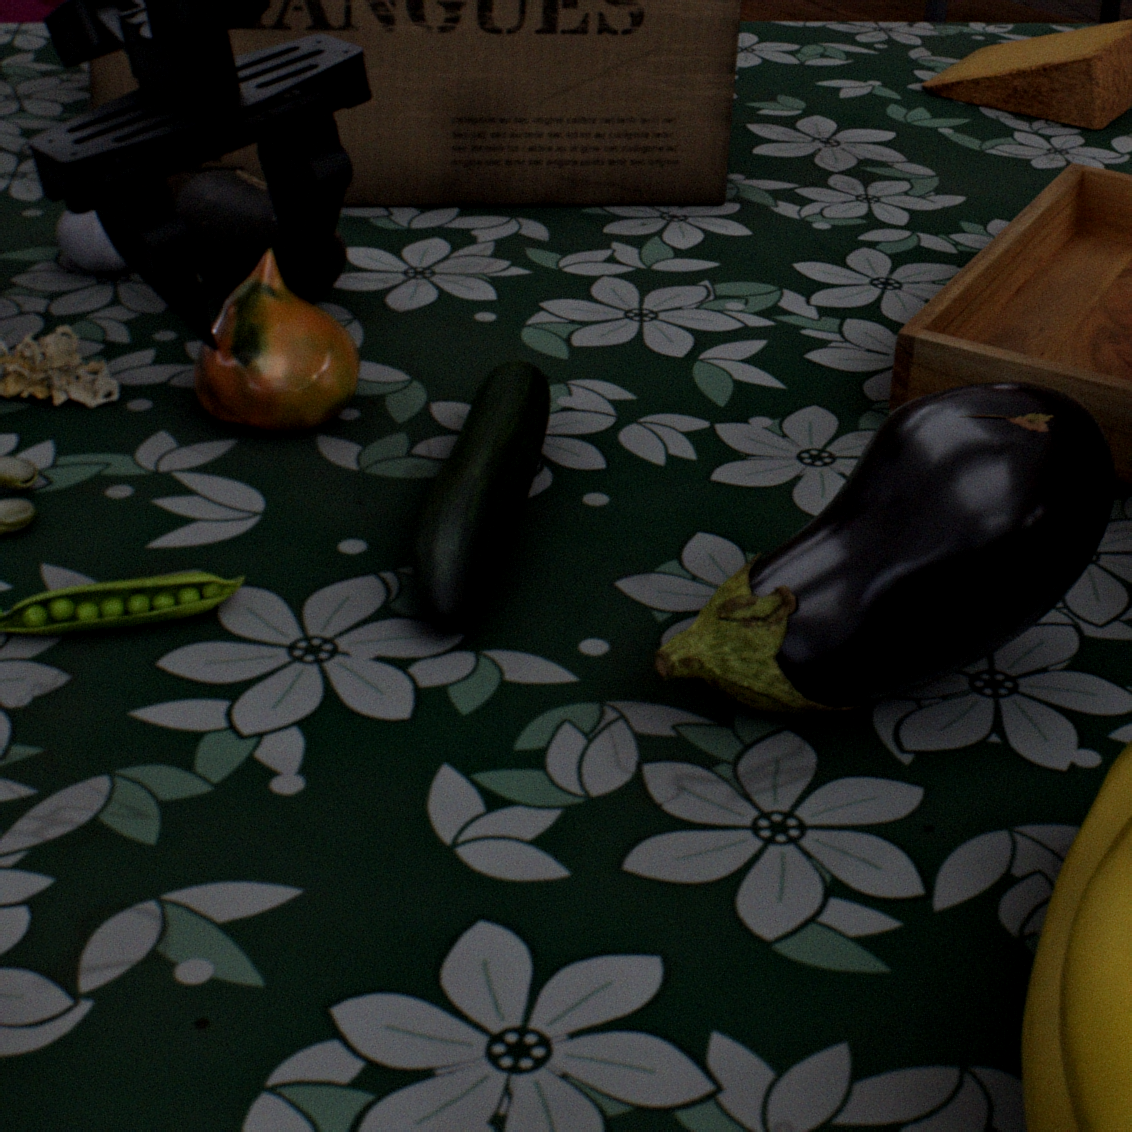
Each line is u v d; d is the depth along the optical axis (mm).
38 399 849
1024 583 681
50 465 796
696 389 951
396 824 611
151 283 823
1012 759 690
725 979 563
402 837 605
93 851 575
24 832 577
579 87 1139
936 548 674
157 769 618
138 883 564
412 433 869
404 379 920
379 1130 488
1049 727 711
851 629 676
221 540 759
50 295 955
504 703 683
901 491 684
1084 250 1169
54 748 619
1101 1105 426
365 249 1066
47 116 1208
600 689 700
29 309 936
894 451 694
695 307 1046
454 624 708
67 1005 512
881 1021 554
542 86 1131
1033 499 678
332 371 849
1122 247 1182
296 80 823
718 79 1168
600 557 789
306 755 638
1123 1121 423
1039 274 1122
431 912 573
